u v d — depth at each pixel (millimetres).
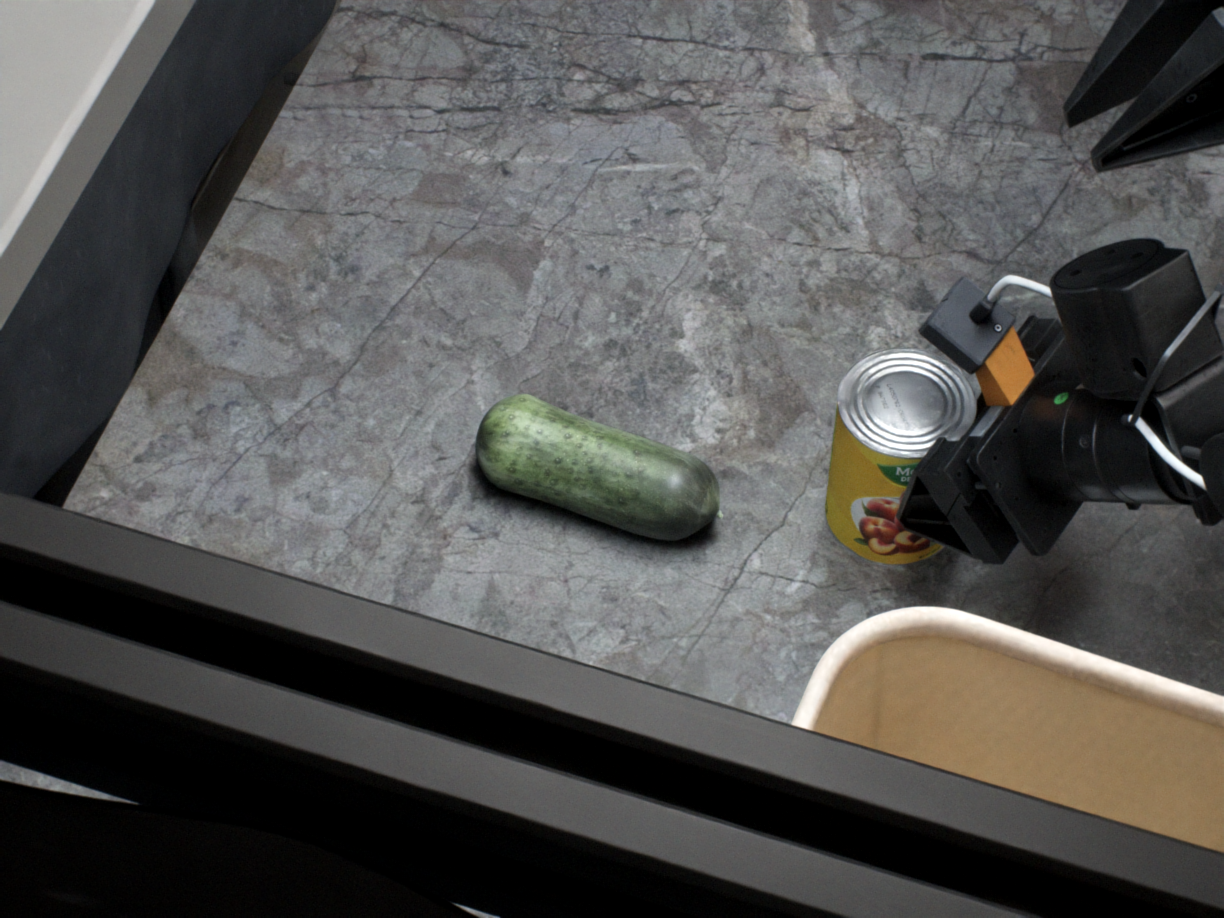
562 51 1998
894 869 446
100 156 515
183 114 1865
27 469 1763
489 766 448
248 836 444
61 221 506
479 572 1753
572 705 454
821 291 1880
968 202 1924
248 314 1864
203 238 2268
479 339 1855
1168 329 1512
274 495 1784
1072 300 1527
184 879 458
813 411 1825
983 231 1910
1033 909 443
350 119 1960
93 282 1738
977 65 1994
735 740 451
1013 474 1612
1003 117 1967
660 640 1727
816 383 1837
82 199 1691
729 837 442
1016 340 1610
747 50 2000
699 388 1834
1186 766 1349
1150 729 1341
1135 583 1754
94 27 514
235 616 464
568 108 1968
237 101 1939
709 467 1799
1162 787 1365
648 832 442
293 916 460
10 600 473
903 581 1753
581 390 1832
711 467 1799
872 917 434
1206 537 1773
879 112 1969
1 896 473
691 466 1737
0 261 486
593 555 1761
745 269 1889
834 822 449
